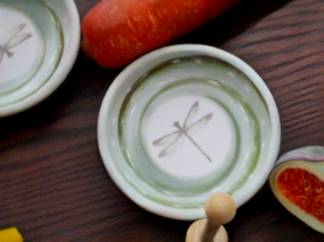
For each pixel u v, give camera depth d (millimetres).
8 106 373
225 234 347
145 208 355
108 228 374
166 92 389
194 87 389
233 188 366
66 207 378
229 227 373
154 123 384
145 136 381
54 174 384
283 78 400
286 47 406
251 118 380
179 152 378
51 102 397
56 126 393
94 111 395
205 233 318
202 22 391
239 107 384
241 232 373
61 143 389
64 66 379
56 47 396
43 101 397
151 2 372
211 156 378
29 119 394
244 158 375
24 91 387
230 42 407
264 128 373
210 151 378
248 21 412
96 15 374
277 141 364
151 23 372
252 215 375
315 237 371
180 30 384
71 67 381
